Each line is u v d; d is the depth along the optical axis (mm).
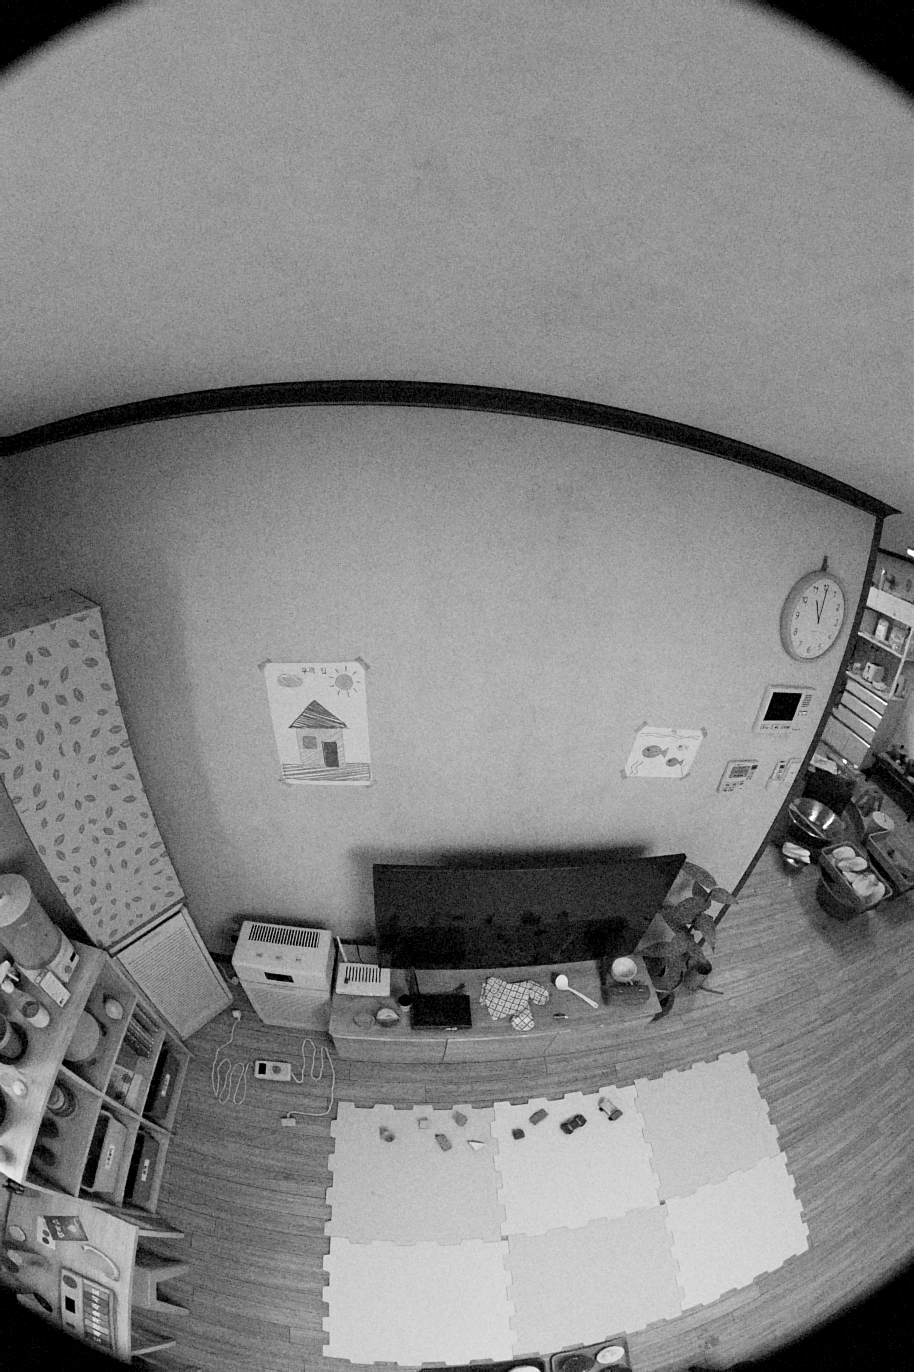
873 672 3338
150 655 1132
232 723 1230
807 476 946
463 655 1171
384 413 917
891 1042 1041
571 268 286
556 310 393
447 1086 1357
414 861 1476
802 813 2827
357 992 1357
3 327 230
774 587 1113
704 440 921
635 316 364
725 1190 729
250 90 69
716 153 91
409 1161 1038
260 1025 1514
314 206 200
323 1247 656
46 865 830
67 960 818
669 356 464
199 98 64
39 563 989
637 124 90
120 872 1040
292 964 1326
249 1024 1507
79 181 90
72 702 852
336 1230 731
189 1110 1068
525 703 1237
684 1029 1520
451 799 1366
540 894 1271
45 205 95
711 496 1006
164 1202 652
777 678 1241
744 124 59
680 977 1594
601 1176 936
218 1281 397
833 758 3397
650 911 1362
